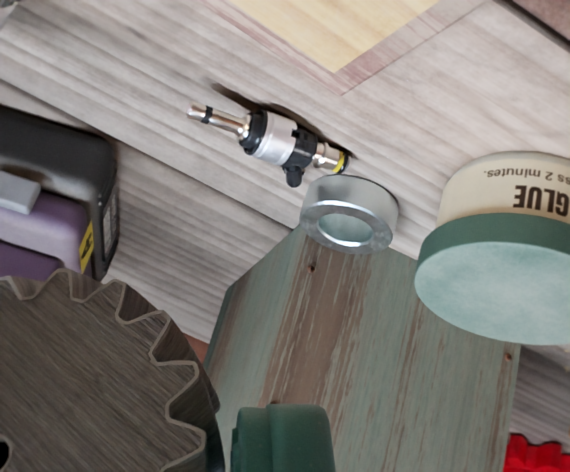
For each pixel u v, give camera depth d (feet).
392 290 1.424
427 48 1.031
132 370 0.375
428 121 1.148
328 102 1.168
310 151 1.204
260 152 1.182
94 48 1.194
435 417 1.370
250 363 1.380
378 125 1.183
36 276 1.356
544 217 1.067
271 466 0.315
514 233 1.061
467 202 1.146
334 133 1.223
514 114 1.092
